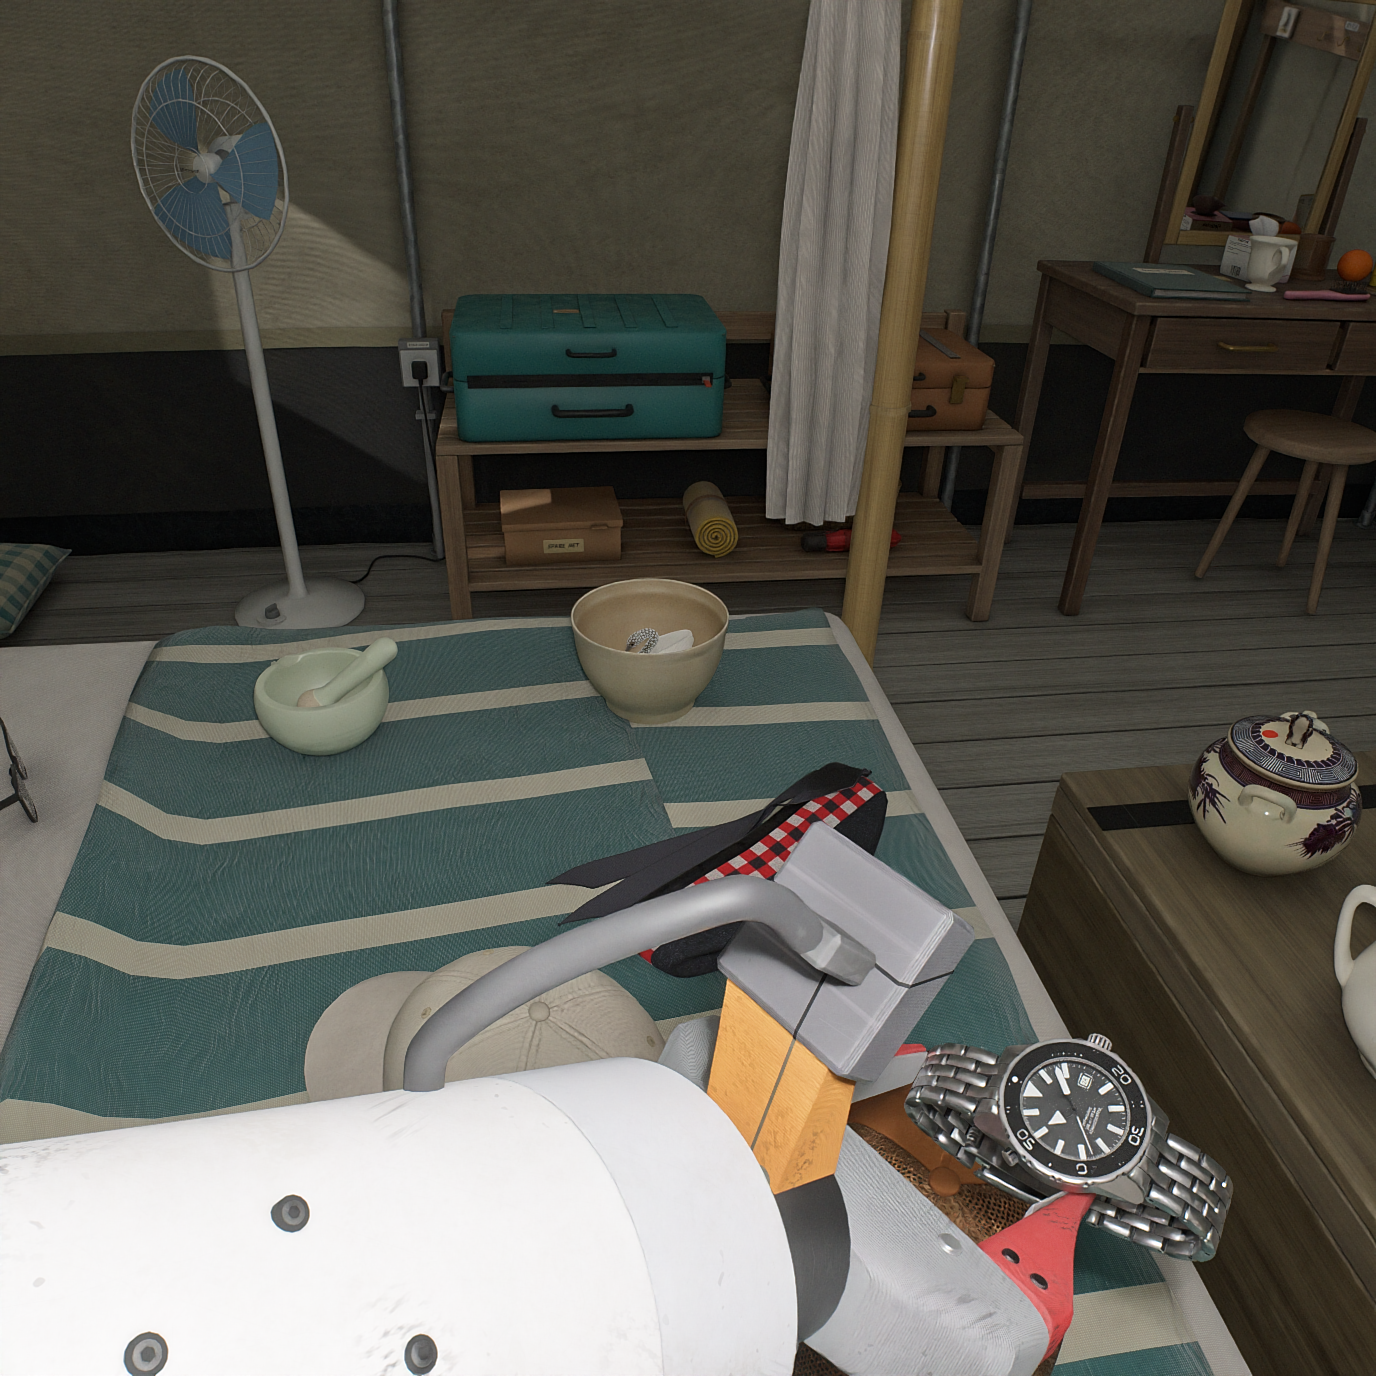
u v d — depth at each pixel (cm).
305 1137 14.3
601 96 223.8
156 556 265.1
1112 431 226.4
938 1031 74.5
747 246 245.0
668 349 204.1
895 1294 20.7
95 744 101.5
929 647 236.2
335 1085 66.9
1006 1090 29.0
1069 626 247.0
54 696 108.6
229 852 88.0
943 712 213.3
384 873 86.7
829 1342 21.2
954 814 184.9
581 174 231.6
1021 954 82.6
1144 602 259.2
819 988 19.0
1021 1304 21.5
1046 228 252.7
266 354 242.7
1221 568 278.4
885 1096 57.1
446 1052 16.3
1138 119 240.7
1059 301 246.2
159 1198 12.2
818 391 119.2
